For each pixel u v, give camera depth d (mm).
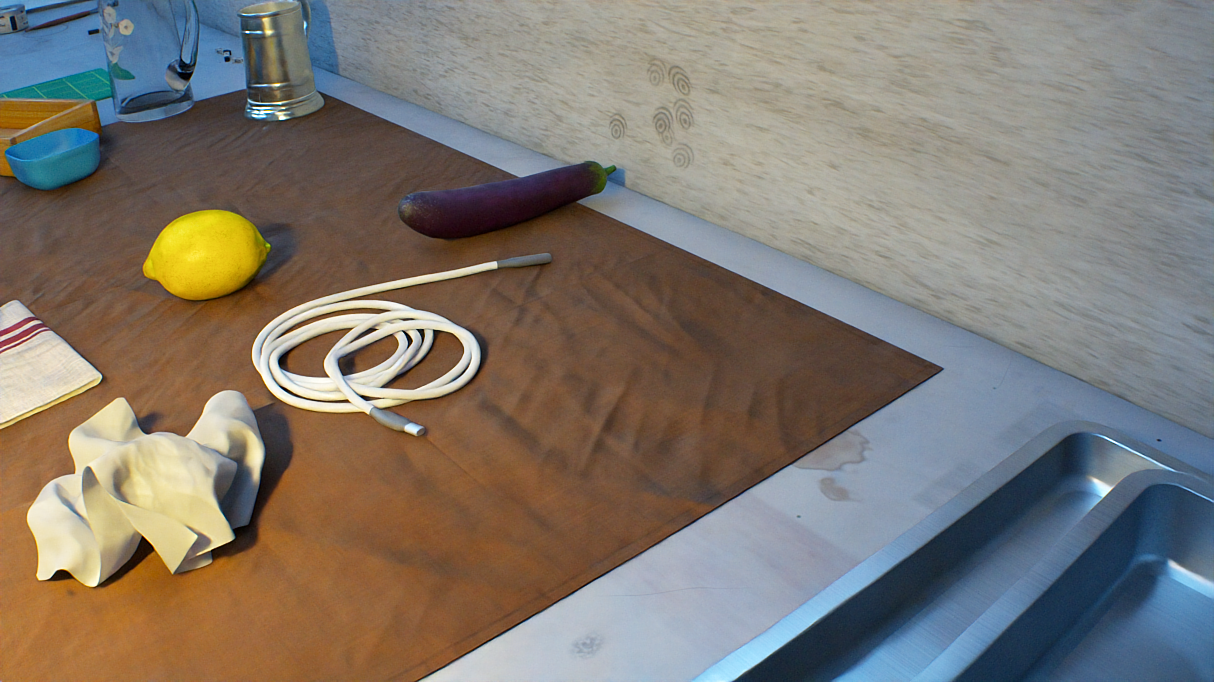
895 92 718
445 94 1224
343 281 837
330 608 507
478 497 584
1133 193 601
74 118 1182
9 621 494
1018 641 422
